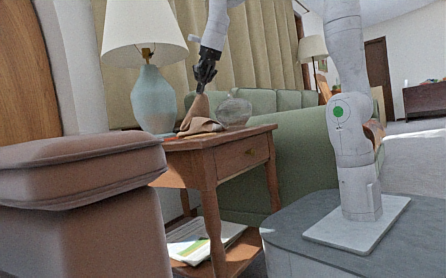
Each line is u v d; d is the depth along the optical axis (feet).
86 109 3.854
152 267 1.123
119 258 1.004
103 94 4.097
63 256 0.917
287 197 3.539
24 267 1.150
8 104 3.538
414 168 6.544
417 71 18.468
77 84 3.777
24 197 0.887
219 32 2.554
